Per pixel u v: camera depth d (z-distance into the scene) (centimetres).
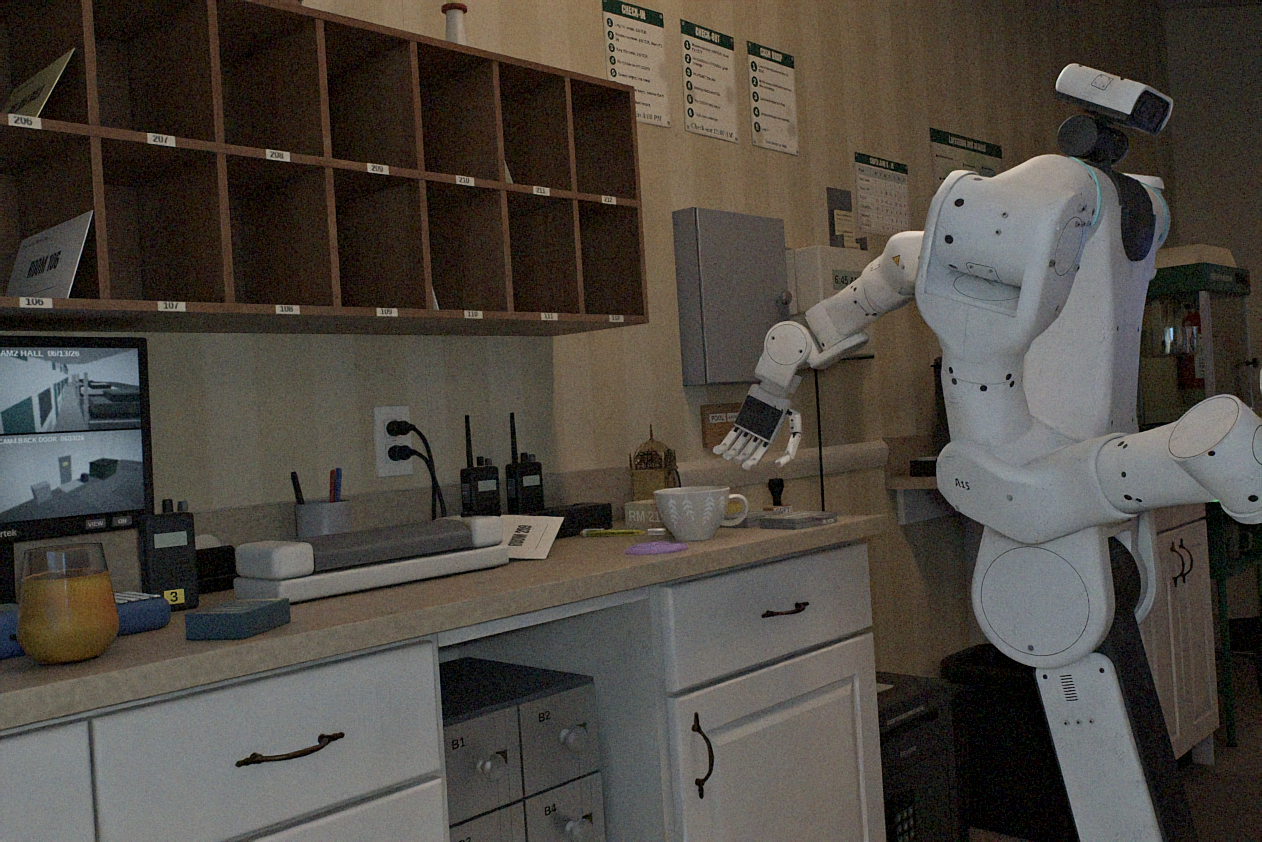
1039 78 369.2
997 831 284.2
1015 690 275.9
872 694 194.1
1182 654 305.0
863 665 192.6
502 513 188.9
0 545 132.2
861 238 281.8
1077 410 131.9
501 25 203.2
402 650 126.1
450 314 161.8
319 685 118.3
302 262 153.2
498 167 170.0
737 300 237.9
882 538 287.1
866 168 289.4
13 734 98.2
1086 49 399.1
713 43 246.5
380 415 180.3
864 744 191.6
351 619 120.1
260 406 166.0
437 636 132.0
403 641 128.5
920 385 304.5
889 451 287.8
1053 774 272.8
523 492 188.4
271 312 141.7
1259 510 102.0
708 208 243.1
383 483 180.7
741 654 169.0
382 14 184.8
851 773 188.5
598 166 197.2
